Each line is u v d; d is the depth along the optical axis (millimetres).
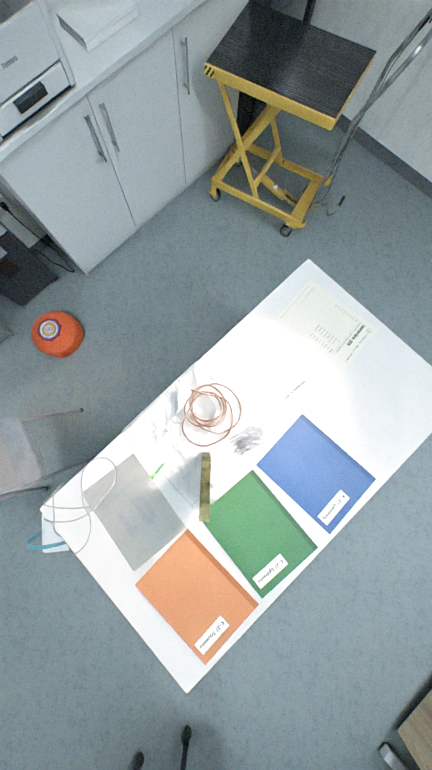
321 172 1620
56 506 665
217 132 1436
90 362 1485
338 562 1298
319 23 1392
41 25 715
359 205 1579
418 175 1536
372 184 1598
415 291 1490
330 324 713
